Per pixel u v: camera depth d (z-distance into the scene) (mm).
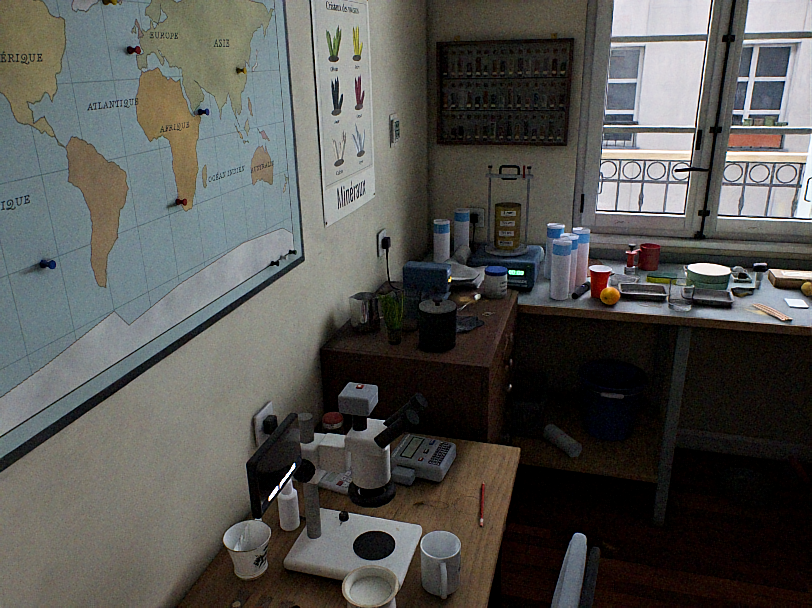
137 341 1149
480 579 1387
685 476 2937
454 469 1756
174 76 1188
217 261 1374
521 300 2477
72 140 971
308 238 1824
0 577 920
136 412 1174
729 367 2965
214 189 1342
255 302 1562
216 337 1409
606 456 2705
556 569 2427
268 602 1341
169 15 1161
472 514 1583
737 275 2655
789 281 2535
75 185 984
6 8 848
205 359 1375
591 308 2386
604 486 2882
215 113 1323
